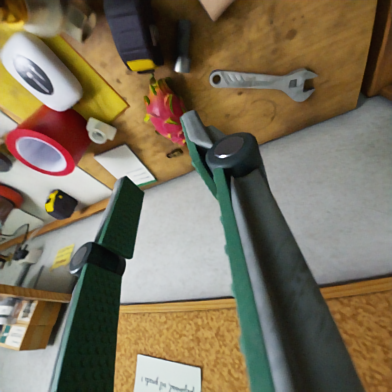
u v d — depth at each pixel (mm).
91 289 79
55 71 239
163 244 392
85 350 62
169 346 254
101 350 66
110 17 167
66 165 310
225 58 268
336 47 255
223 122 362
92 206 617
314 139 361
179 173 485
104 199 603
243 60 271
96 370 61
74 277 465
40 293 342
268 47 257
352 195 265
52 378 50
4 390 353
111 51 252
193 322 259
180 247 365
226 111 342
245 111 343
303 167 336
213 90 308
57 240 652
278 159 376
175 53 260
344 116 357
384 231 220
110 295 86
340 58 267
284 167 357
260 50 260
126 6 162
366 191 258
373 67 301
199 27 235
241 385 192
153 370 241
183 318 269
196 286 301
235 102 328
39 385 322
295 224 283
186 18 226
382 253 208
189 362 230
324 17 225
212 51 260
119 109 328
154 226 439
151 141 393
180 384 217
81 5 168
